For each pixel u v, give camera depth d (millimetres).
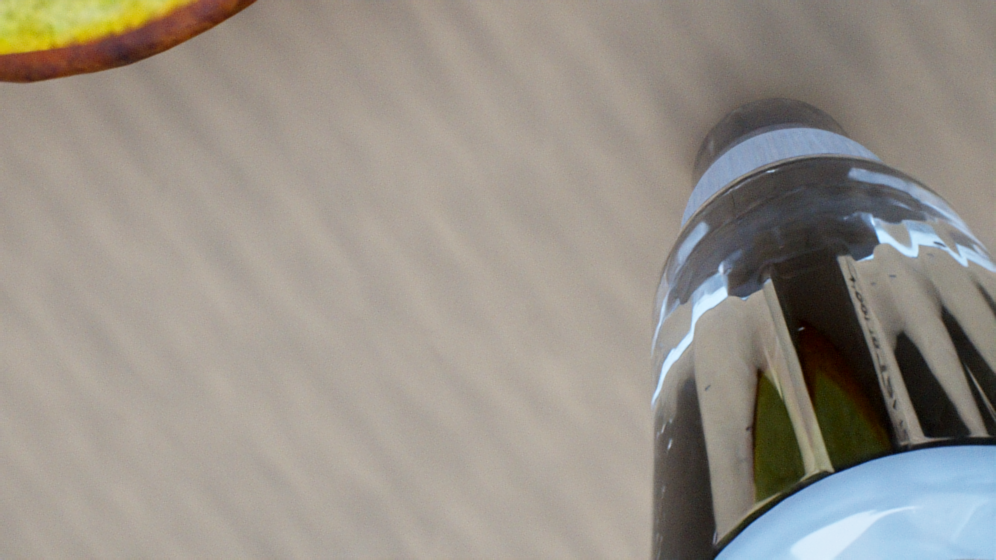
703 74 176
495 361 190
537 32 177
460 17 177
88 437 198
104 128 186
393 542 199
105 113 185
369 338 191
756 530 68
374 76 181
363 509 198
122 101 185
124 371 195
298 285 190
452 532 198
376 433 195
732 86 176
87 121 186
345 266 188
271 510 199
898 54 173
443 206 185
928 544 66
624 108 179
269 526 200
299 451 196
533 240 185
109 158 187
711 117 178
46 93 185
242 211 187
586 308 187
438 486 196
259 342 192
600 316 187
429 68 180
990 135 175
